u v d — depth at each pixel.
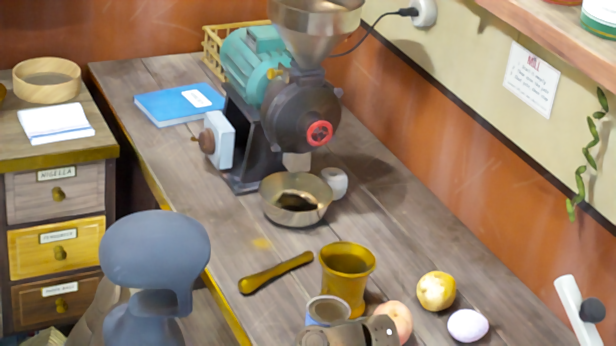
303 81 1.870
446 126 2.125
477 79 1.998
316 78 1.881
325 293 1.735
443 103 2.124
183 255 1.160
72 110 2.304
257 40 2.018
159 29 2.656
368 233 2.023
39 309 2.365
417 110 2.227
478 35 1.976
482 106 1.994
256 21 2.706
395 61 2.289
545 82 1.793
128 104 2.405
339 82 2.566
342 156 2.302
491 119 1.971
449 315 1.810
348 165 2.267
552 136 1.803
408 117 2.267
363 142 2.377
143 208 2.312
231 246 1.923
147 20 2.626
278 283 1.835
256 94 2.024
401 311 1.690
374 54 2.376
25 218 2.226
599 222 1.713
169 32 2.675
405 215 2.103
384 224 2.061
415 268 1.932
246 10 2.758
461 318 1.719
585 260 1.759
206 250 1.183
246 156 2.084
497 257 2.010
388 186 2.204
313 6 1.920
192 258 1.166
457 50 2.051
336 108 1.935
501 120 1.941
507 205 1.956
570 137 1.757
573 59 1.392
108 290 1.368
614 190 1.669
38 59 2.463
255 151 2.082
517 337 1.776
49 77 2.484
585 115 1.713
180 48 2.716
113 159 2.267
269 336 1.696
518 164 1.907
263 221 2.016
